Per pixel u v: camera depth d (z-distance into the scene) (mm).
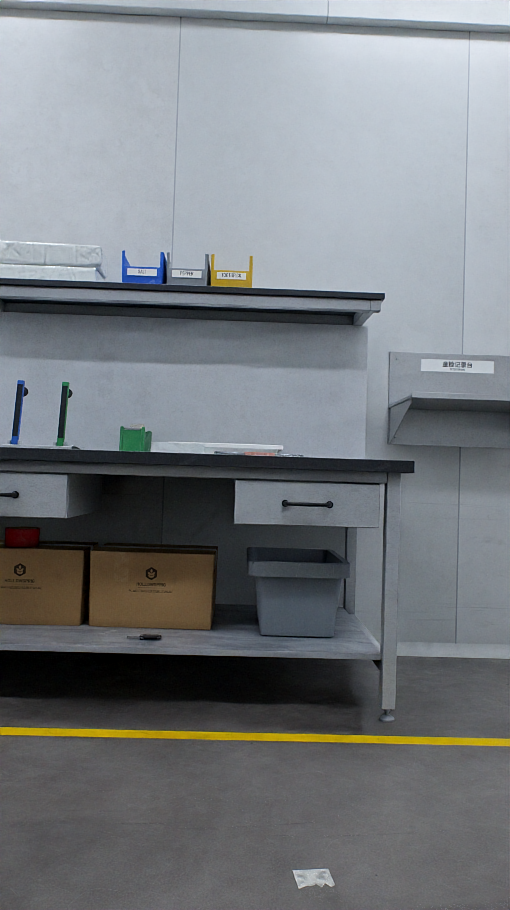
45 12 2712
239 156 2715
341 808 1386
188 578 2148
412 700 2090
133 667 2349
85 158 2698
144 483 2664
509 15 2711
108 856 1184
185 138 2711
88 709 1917
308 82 2732
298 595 2073
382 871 1166
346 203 2721
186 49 2723
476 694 2171
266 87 2727
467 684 2277
